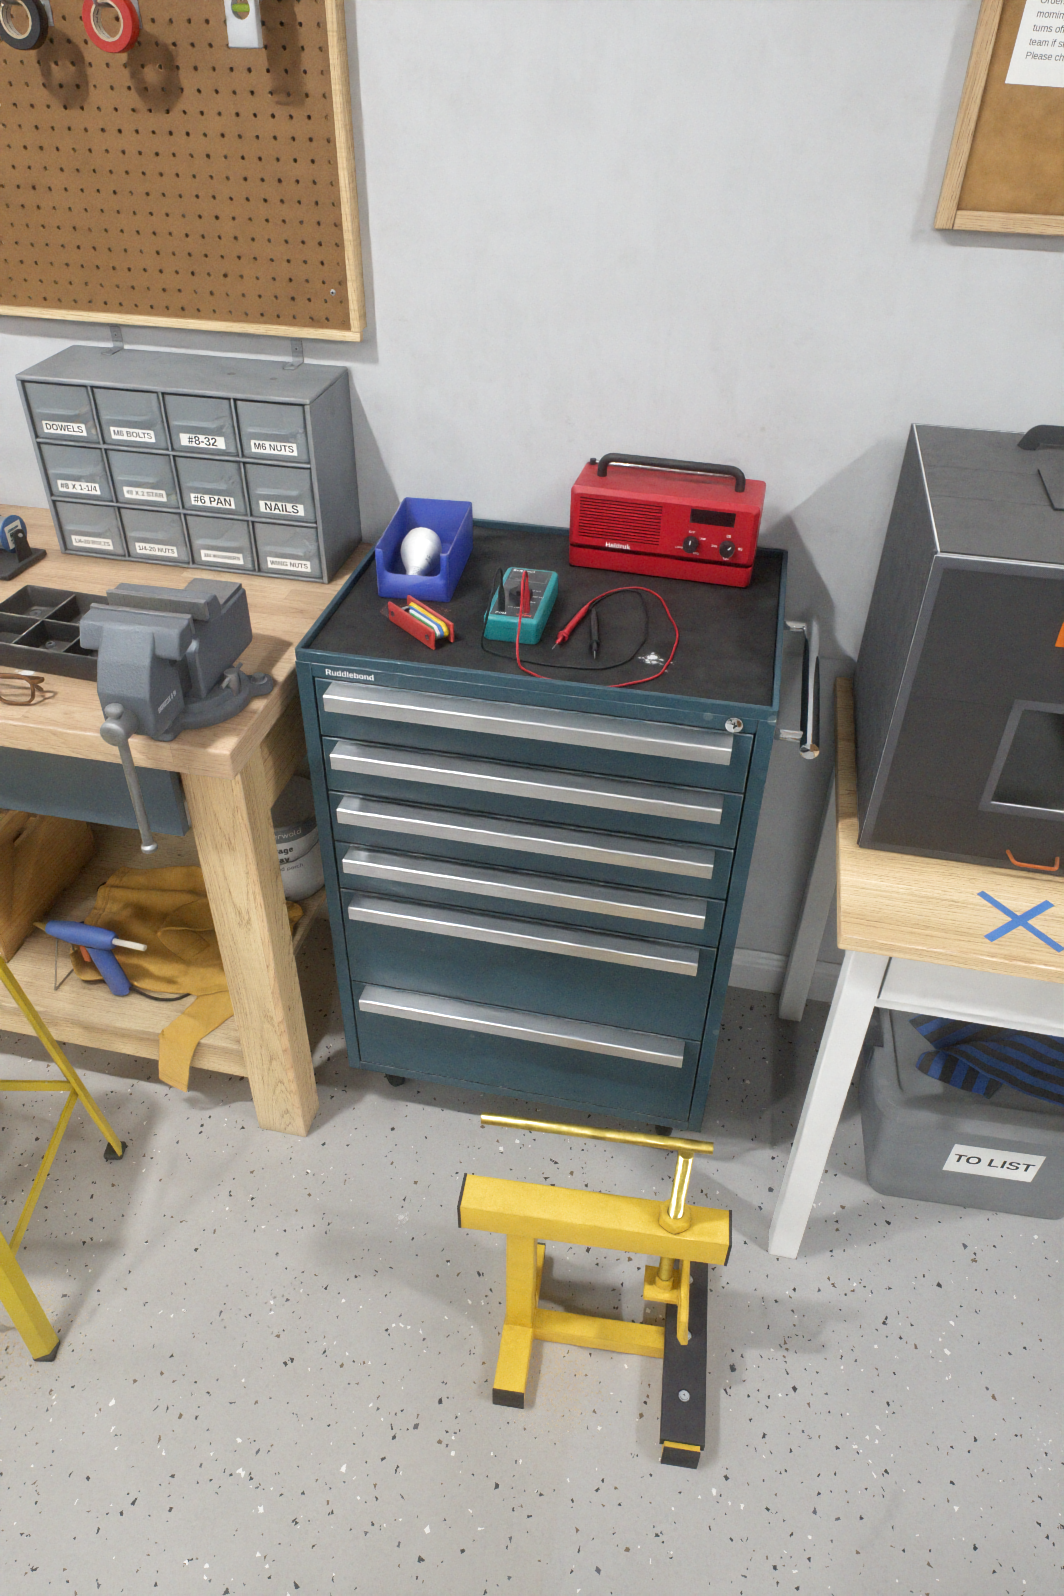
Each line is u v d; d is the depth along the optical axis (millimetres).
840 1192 1888
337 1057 2103
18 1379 1622
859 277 1446
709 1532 1477
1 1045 2114
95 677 1469
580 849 1469
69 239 1613
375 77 1425
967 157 1324
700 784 1405
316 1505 1497
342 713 1459
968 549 1191
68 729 1387
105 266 1625
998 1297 1743
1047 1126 1659
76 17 1434
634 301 1523
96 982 1956
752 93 1349
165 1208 1846
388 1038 1858
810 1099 1555
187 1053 1862
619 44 1348
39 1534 1464
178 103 1471
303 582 1716
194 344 1695
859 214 1402
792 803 1973
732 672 1403
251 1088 1902
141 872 2170
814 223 1419
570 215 1475
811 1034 2164
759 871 2083
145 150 1516
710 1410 1602
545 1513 1493
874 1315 1717
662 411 1605
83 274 1640
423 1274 1761
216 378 1607
